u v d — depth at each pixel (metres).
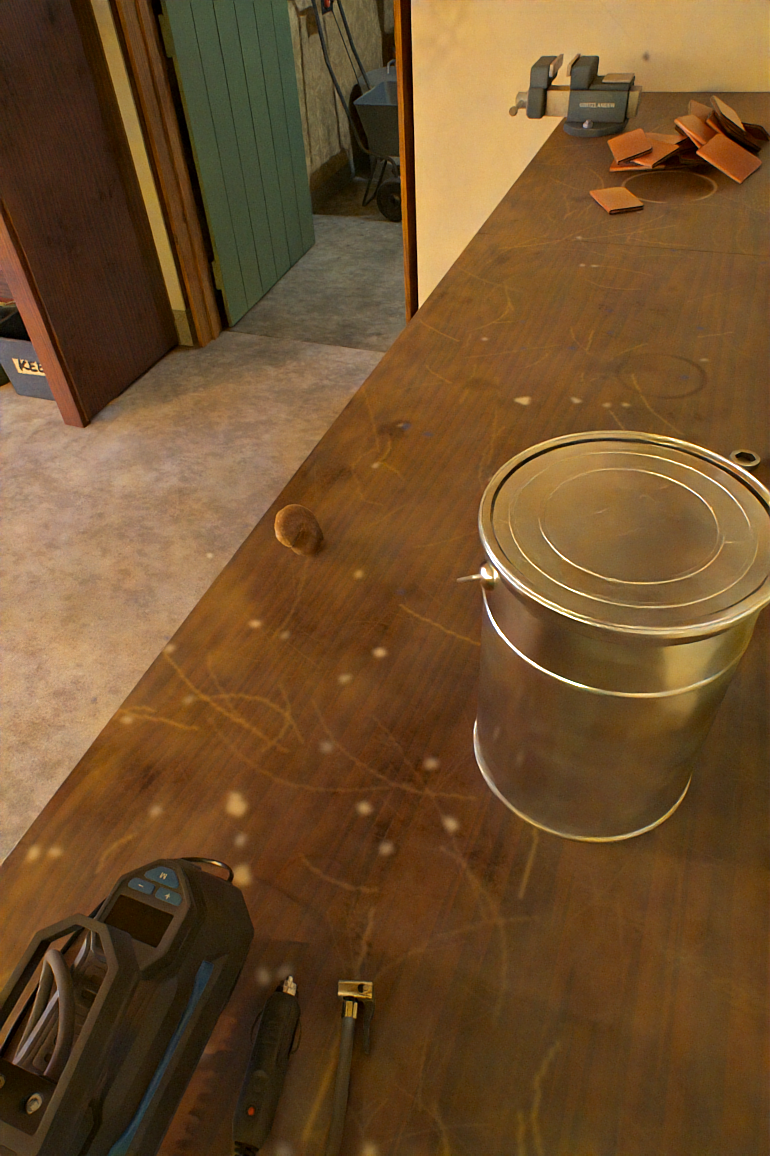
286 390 2.805
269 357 2.989
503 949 0.521
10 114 2.163
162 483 2.464
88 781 0.641
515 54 1.993
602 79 1.711
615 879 0.549
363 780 0.621
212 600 0.780
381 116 3.599
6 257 2.325
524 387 1.013
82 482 2.504
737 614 0.398
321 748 0.646
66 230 2.438
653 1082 0.462
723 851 0.557
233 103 2.857
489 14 1.958
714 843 0.561
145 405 2.811
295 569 0.802
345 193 4.225
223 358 3.013
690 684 0.441
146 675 0.717
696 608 0.407
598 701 0.453
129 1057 0.397
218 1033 0.499
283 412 2.702
